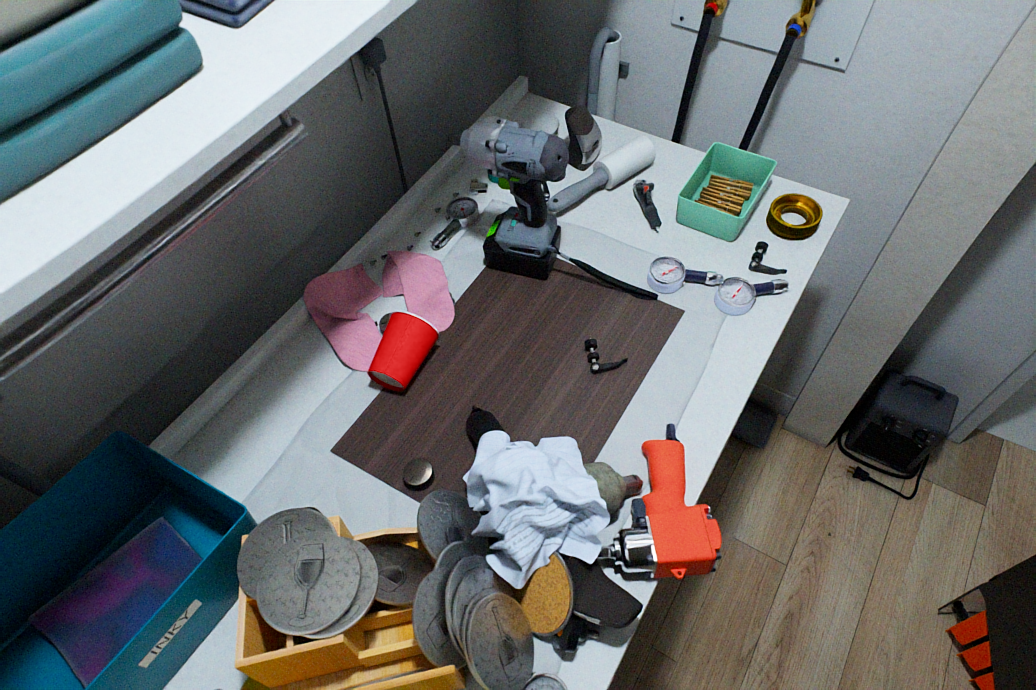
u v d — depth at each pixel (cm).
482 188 122.2
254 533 76.0
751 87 133.4
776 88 131.1
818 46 121.5
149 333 100.2
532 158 92.7
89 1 51.3
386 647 76.2
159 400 107.0
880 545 179.5
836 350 165.0
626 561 81.0
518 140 92.9
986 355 170.3
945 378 181.6
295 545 74.3
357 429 96.2
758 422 199.5
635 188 118.8
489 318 106.6
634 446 93.9
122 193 50.9
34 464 94.2
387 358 95.4
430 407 97.9
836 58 121.3
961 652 161.1
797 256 112.4
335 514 89.7
